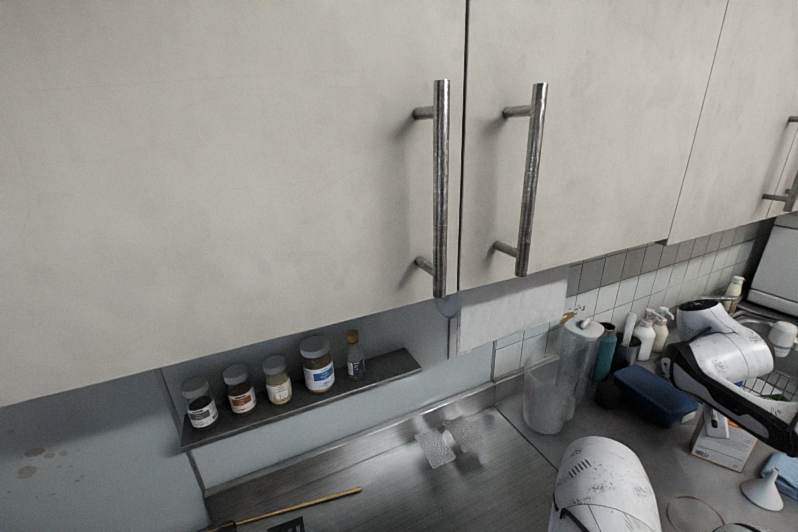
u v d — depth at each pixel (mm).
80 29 184
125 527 666
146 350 253
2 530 570
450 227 333
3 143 185
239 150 236
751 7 420
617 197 425
